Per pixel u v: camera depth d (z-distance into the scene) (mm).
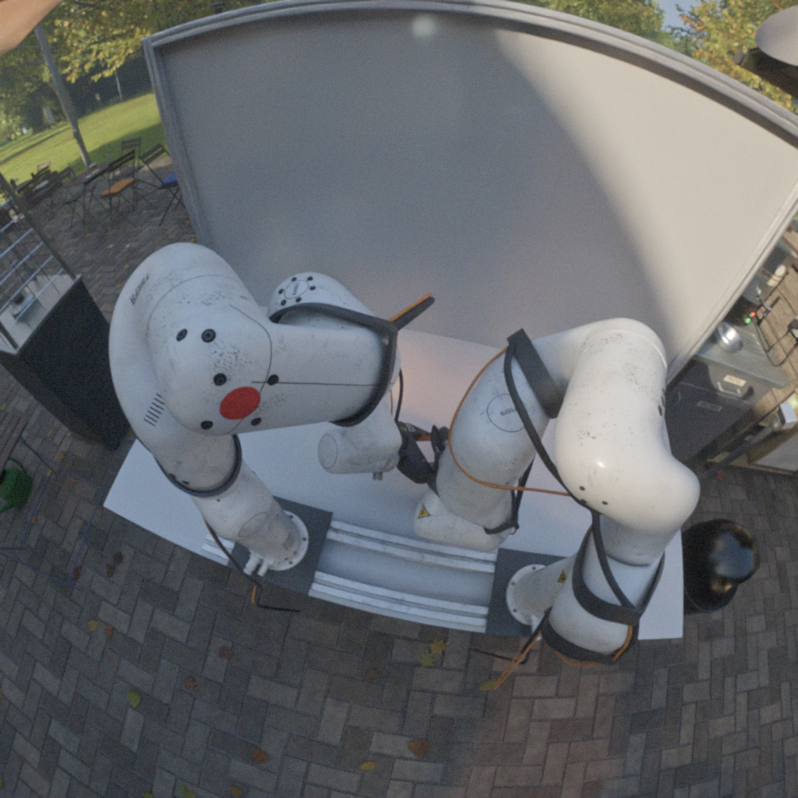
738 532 713
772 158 357
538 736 956
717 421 1248
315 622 1256
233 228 888
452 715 1039
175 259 217
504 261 807
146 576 1291
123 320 229
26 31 1635
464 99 521
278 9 391
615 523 259
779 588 1148
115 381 239
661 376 229
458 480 348
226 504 404
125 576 1272
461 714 1040
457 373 985
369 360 258
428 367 994
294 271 983
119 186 2832
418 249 842
